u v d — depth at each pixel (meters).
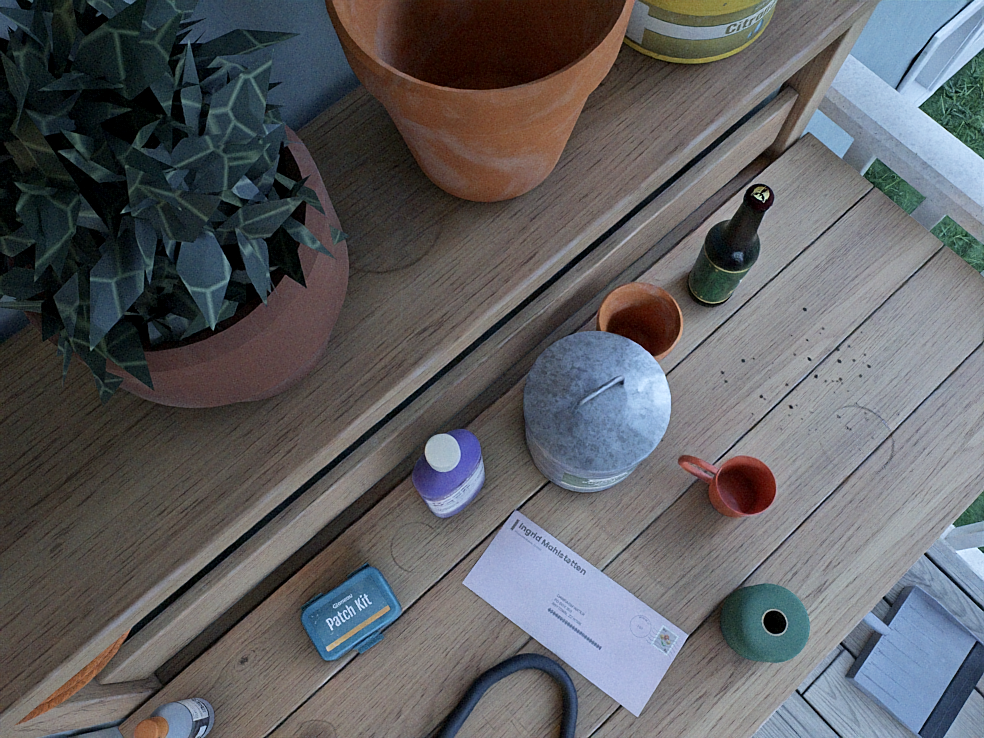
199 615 0.852
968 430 0.970
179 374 0.279
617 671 0.886
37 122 0.208
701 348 1.006
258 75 0.238
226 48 0.241
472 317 0.387
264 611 0.913
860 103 1.038
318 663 0.895
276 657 0.897
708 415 0.979
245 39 0.243
